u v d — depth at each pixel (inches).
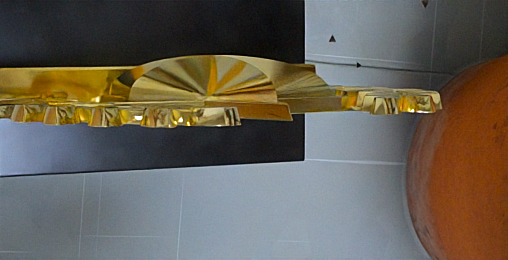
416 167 18.01
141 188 16.44
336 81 17.74
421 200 17.87
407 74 18.30
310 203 17.66
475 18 18.82
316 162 17.66
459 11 18.67
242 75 11.54
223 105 11.43
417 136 18.21
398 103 11.13
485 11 18.90
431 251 18.28
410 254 18.51
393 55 18.17
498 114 16.18
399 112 11.10
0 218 15.57
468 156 16.55
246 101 11.31
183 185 16.72
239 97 11.45
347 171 17.91
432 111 11.30
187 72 11.75
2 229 15.59
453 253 17.36
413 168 18.10
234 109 10.43
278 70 12.21
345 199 17.93
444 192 17.12
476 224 16.30
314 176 17.66
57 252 15.95
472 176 16.36
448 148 17.16
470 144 16.58
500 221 15.65
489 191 15.89
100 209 16.19
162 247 16.63
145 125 10.26
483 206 16.05
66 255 16.01
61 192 15.93
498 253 15.88
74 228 16.04
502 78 16.79
